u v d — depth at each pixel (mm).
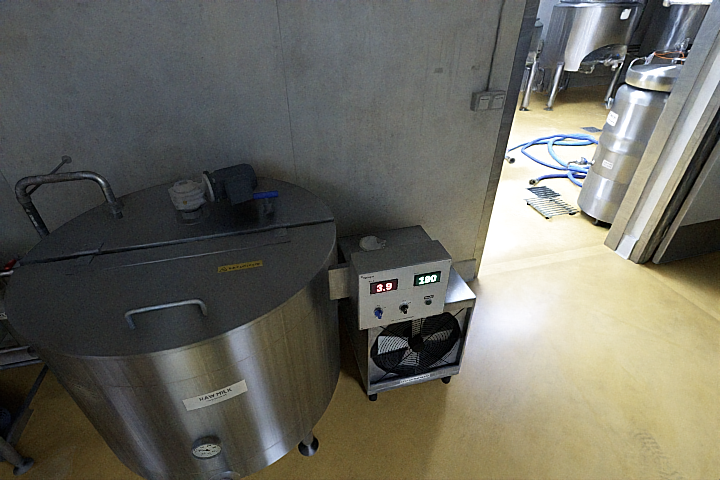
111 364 849
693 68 2086
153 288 1013
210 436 1055
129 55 1390
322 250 1149
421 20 1570
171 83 1473
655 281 2471
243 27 1429
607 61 5502
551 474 1497
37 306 961
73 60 1357
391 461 1550
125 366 853
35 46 1309
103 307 954
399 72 1666
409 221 2141
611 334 2099
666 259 2603
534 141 4649
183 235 1233
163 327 892
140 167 1618
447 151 1949
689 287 2416
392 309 1162
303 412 1267
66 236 1241
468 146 1963
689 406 1729
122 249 1182
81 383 921
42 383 1896
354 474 1510
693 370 1892
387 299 1132
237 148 1675
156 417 974
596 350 2007
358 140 1795
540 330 2133
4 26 1261
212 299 972
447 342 1641
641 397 1772
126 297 984
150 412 960
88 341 860
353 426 1678
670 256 2596
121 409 959
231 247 1163
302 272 1060
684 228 2456
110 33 1340
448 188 2081
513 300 2344
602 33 5283
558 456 1554
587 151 4481
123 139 1541
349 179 1899
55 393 1847
